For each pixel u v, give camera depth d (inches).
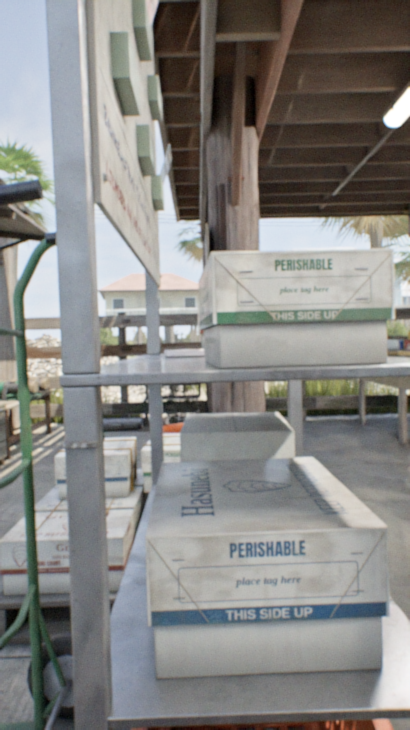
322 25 96.55
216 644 24.91
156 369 24.17
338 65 112.54
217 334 23.66
